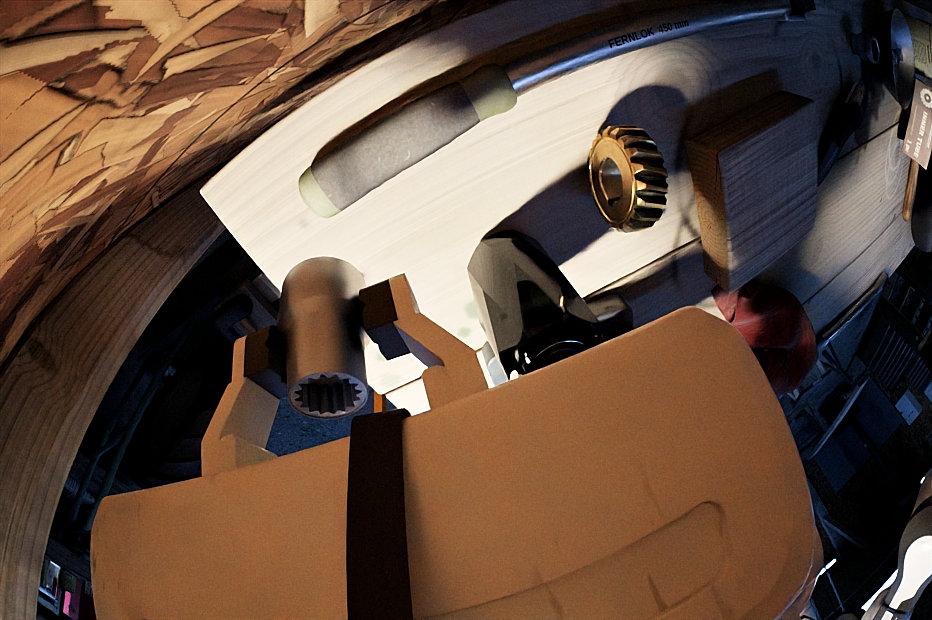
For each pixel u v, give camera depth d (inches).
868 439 115.98
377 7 4.81
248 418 3.53
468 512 2.22
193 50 2.10
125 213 5.27
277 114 11.19
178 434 29.41
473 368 3.15
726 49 6.63
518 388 2.70
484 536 2.11
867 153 9.17
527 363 6.16
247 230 7.80
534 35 6.35
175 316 44.13
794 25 5.77
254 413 3.63
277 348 3.96
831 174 9.73
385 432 2.59
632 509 2.05
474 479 2.34
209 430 3.14
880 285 16.09
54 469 2.94
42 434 2.88
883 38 4.17
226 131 7.15
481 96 6.33
